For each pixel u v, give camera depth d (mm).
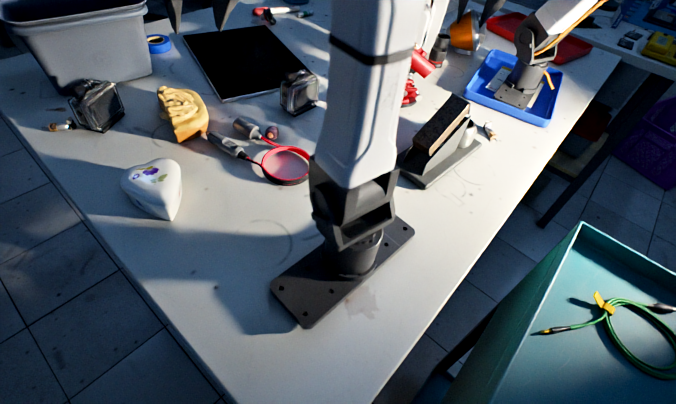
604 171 1953
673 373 410
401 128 660
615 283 492
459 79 813
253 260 441
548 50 748
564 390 388
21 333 1089
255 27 870
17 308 1141
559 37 686
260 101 672
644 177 1953
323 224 354
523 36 714
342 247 364
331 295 403
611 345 429
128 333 1124
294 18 950
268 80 710
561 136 699
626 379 403
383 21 227
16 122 565
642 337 441
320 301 396
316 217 362
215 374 350
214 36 816
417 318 411
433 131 525
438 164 579
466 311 1298
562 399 382
